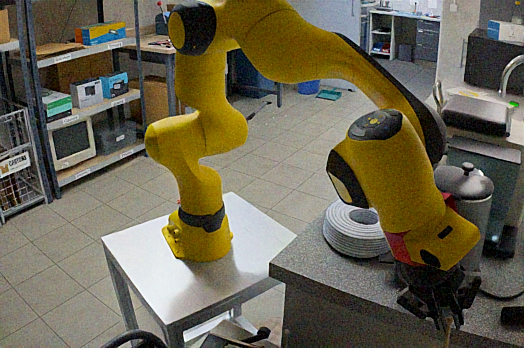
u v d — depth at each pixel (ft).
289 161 10.692
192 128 3.166
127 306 4.131
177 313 2.946
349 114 13.879
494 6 7.174
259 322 5.701
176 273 3.391
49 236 7.553
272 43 2.015
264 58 2.054
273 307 5.993
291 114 13.925
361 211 2.924
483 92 6.203
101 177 9.927
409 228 1.490
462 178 2.102
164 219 4.163
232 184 9.633
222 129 3.197
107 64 10.359
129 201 8.915
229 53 15.132
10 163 7.730
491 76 6.278
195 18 2.298
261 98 15.558
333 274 2.506
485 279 2.283
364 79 1.987
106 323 5.563
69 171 9.278
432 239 1.443
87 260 6.955
